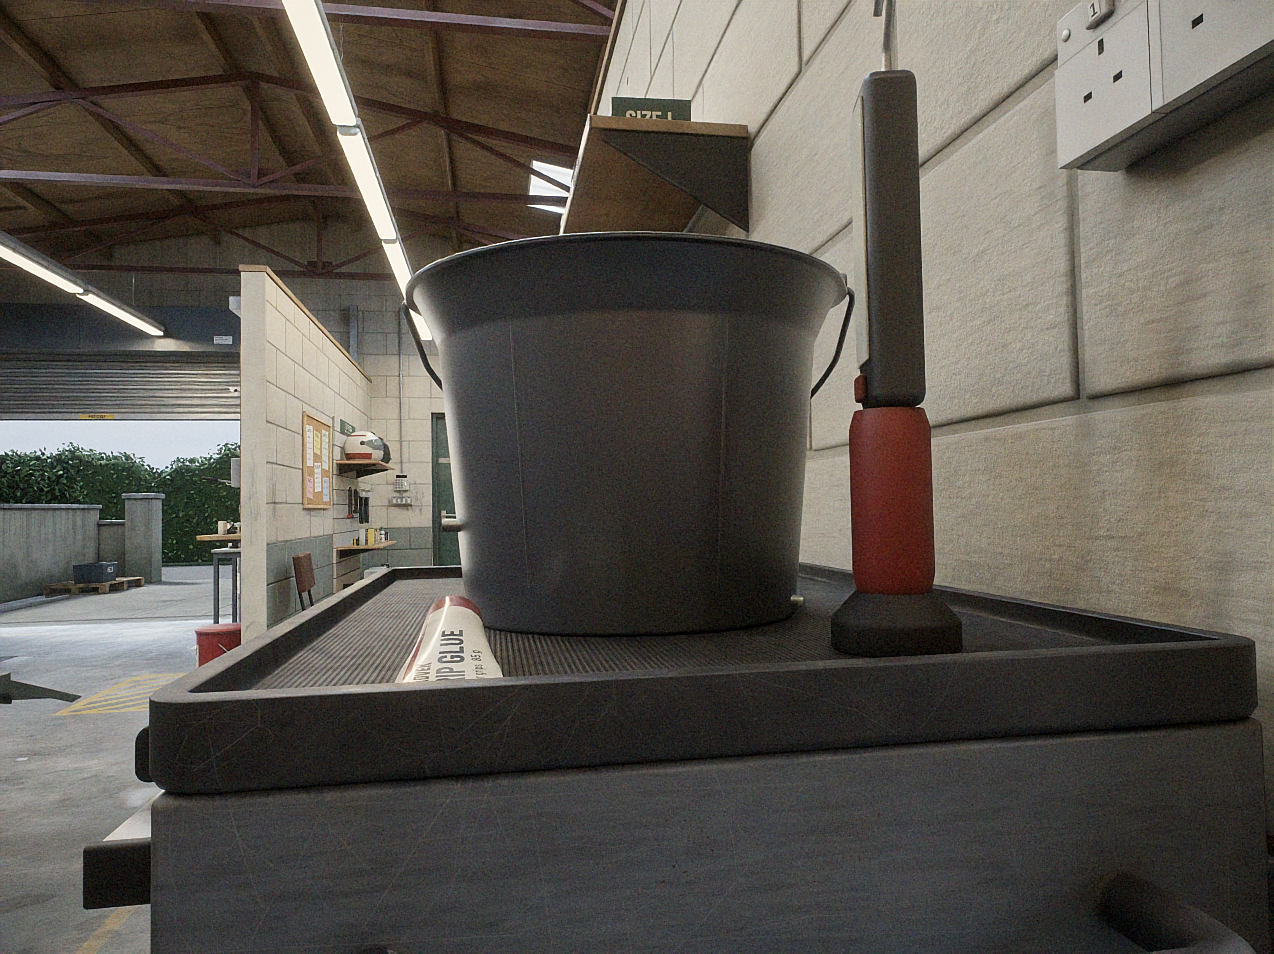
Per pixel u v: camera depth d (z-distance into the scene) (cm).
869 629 41.3
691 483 49.2
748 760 32.5
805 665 32.9
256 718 29.1
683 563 49.3
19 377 803.5
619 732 31.2
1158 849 35.4
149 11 497.4
